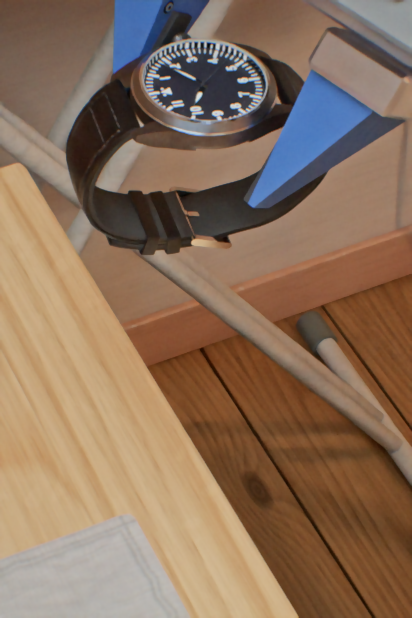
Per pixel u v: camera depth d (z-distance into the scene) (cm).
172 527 66.4
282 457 181.9
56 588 64.4
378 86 43.3
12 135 128.9
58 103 161.6
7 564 65.1
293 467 180.9
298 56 170.8
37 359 72.5
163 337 188.6
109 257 178.2
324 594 169.9
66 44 157.4
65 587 64.4
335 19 44.8
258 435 184.1
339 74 43.7
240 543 65.8
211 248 184.0
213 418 185.7
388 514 176.5
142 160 171.1
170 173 174.0
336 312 196.3
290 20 167.2
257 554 65.5
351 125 44.2
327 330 190.3
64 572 64.9
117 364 72.2
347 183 186.5
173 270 146.1
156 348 189.3
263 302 192.0
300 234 188.7
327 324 195.0
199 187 177.1
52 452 69.0
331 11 44.9
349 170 185.2
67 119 138.6
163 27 47.5
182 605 63.8
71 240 135.9
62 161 138.1
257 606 63.8
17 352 72.8
